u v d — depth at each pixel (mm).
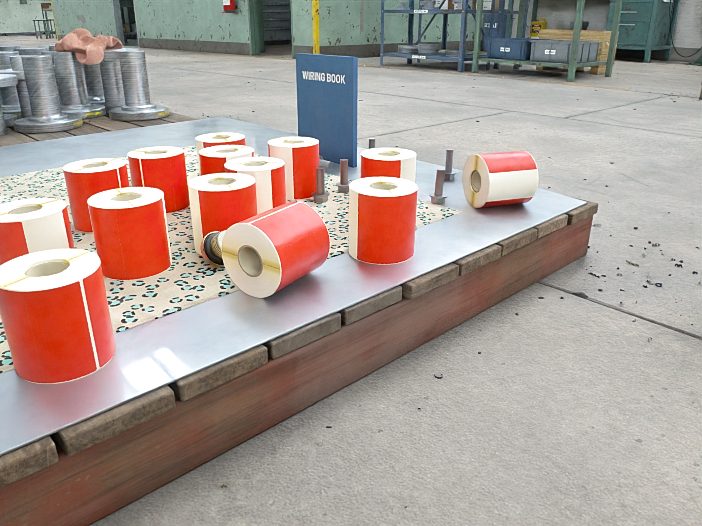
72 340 556
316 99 1403
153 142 1652
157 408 555
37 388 558
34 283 535
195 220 852
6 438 490
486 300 953
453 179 1278
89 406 533
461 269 857
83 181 922
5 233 701
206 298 737
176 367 594
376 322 767
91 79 2275
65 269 586
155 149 1070
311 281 787
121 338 646
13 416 518
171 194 1042
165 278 793
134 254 773
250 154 1046
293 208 761
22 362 558
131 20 12918
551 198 1148
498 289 971
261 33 7860
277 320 686
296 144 1109
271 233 702
